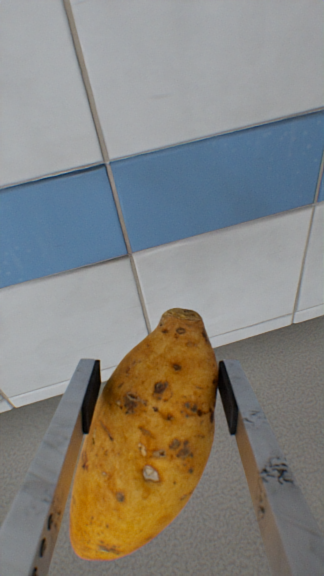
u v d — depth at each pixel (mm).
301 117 243
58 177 228
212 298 340
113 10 178
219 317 361
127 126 216
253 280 337
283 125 241
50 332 315
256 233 299
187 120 223
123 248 275
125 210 254
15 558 81
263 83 220
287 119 243
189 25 190
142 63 196
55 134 209
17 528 87
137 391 143
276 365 371
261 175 263
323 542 85
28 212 236
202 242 291
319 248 331
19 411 372
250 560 265
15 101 193
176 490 137
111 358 361
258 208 283
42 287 280
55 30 177
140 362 149
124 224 263
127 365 153
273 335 396
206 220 277
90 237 261
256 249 312
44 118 202
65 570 275
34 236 249
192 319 157
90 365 156
